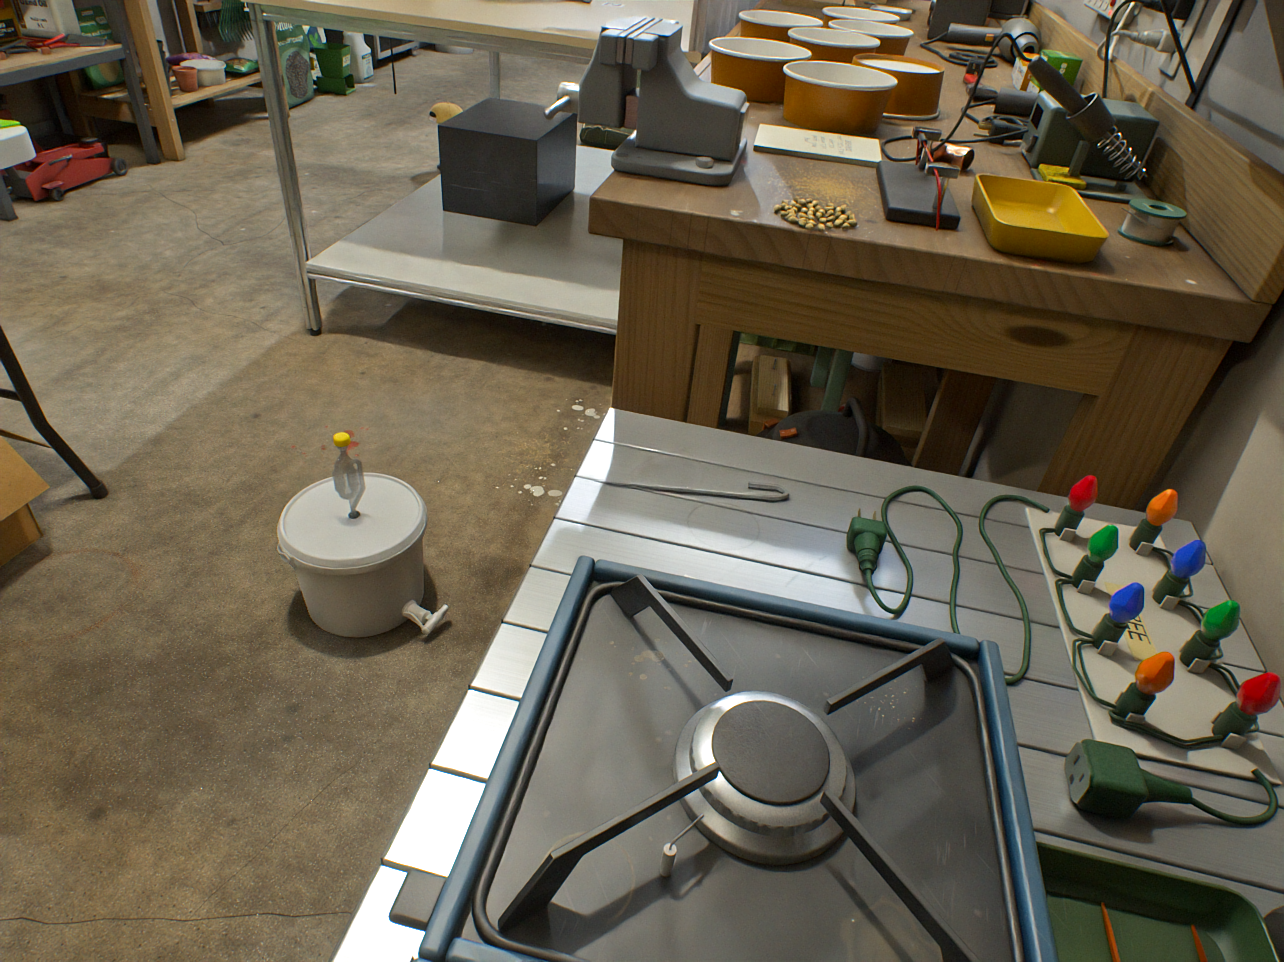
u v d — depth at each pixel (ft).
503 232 8.316
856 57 3.938
